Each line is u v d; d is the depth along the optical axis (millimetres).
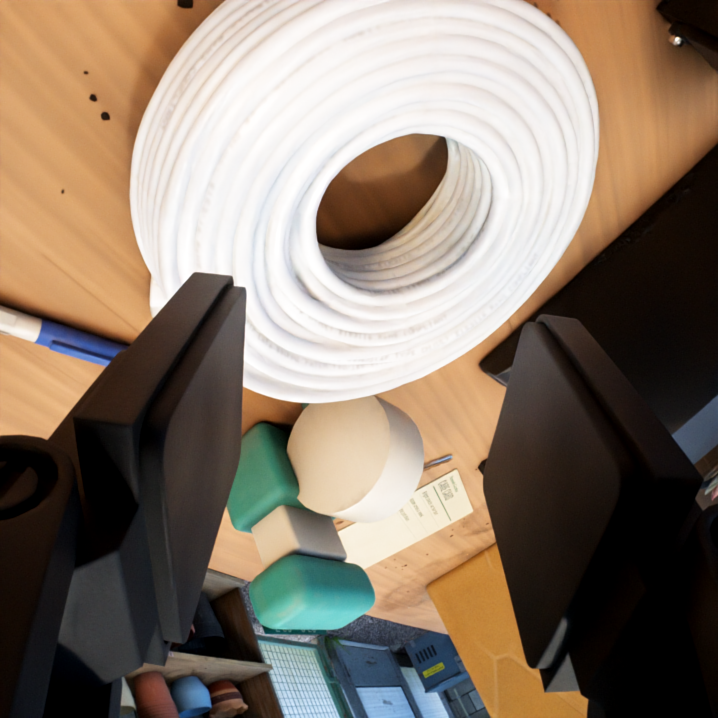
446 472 461
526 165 193
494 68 156
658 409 284
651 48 239
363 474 279
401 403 364
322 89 143
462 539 593
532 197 202
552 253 233
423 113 163
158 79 173
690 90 268
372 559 530
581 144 196
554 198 207
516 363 82
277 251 175
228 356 70
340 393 234
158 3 155
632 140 280
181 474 52
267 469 298
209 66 141
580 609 54
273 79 138
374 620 3899
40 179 179
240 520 297
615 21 222
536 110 174
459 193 225
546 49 160
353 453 287
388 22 139
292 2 137
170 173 151
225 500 79
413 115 162
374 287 221
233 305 69
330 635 3776
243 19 141
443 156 244
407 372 244
